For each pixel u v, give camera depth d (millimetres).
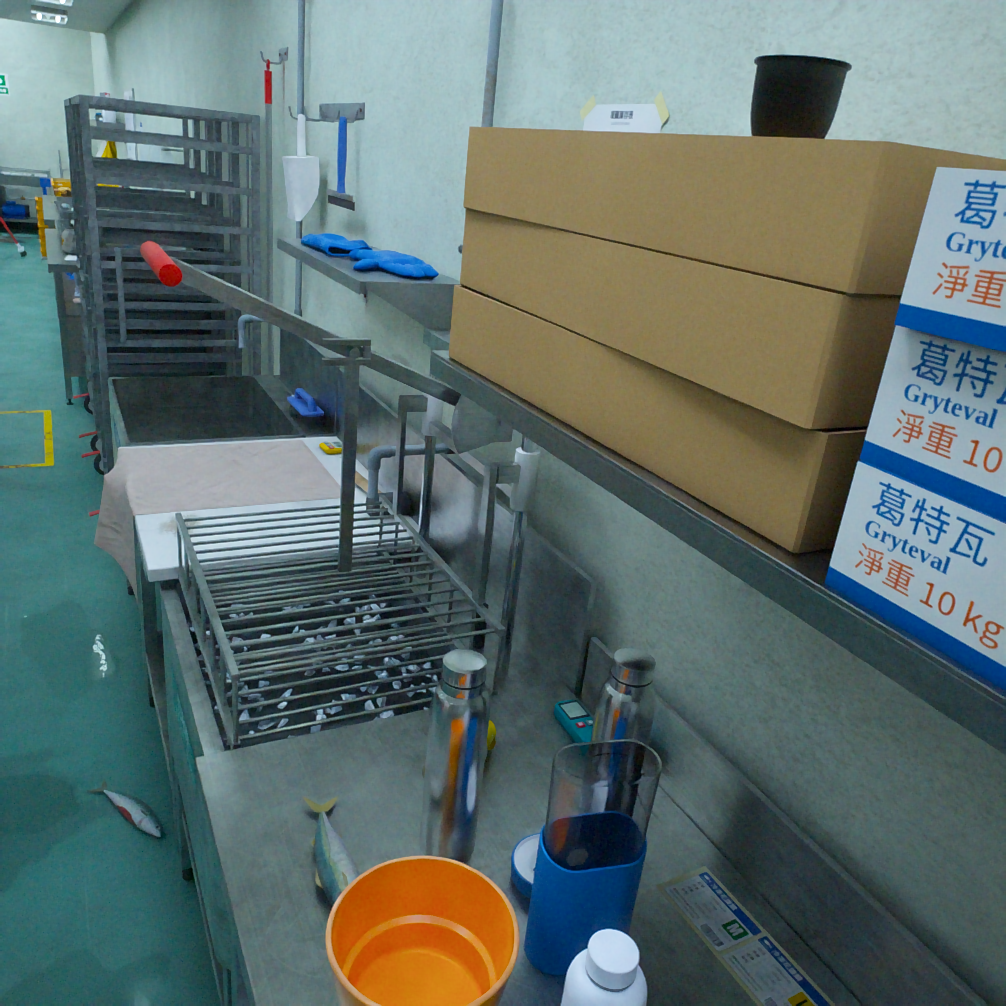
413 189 2040
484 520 1387
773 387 550
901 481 470
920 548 463
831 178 501
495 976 874
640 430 691
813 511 550
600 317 724
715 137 584
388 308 2261
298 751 1233
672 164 626
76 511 3831
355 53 2322
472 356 947
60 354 6300
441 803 1028
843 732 1009
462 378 956
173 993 1749
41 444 4558
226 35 3813
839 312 502
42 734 2437
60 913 1897
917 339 459
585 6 1350
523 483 1383
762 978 955
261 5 3202
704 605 1215
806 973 968
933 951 924
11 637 2868
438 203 1917
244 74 3556
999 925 853
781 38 1004
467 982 906
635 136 662
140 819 2137
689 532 625
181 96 5126
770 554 557
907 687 470
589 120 1363
